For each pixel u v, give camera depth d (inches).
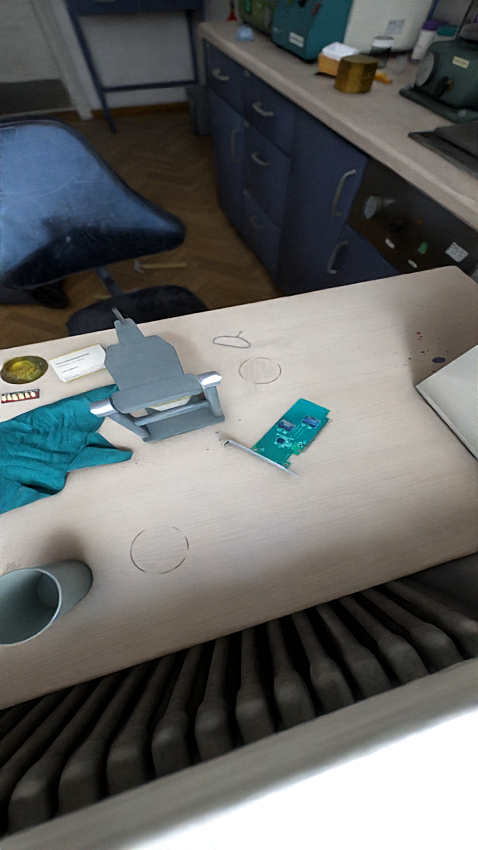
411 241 28.43
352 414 17.40
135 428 13.98
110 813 6.07
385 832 5.47
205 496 15.09
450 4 36.81
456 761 5.91
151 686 14.54
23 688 11.52
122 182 26.71
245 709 11.37
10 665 11.85
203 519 14.55
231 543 14.03
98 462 15.28
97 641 12.23
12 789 10.92
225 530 14.31
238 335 20.26
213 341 19.97
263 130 44.17
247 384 18.40
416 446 16.43
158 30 97.15
